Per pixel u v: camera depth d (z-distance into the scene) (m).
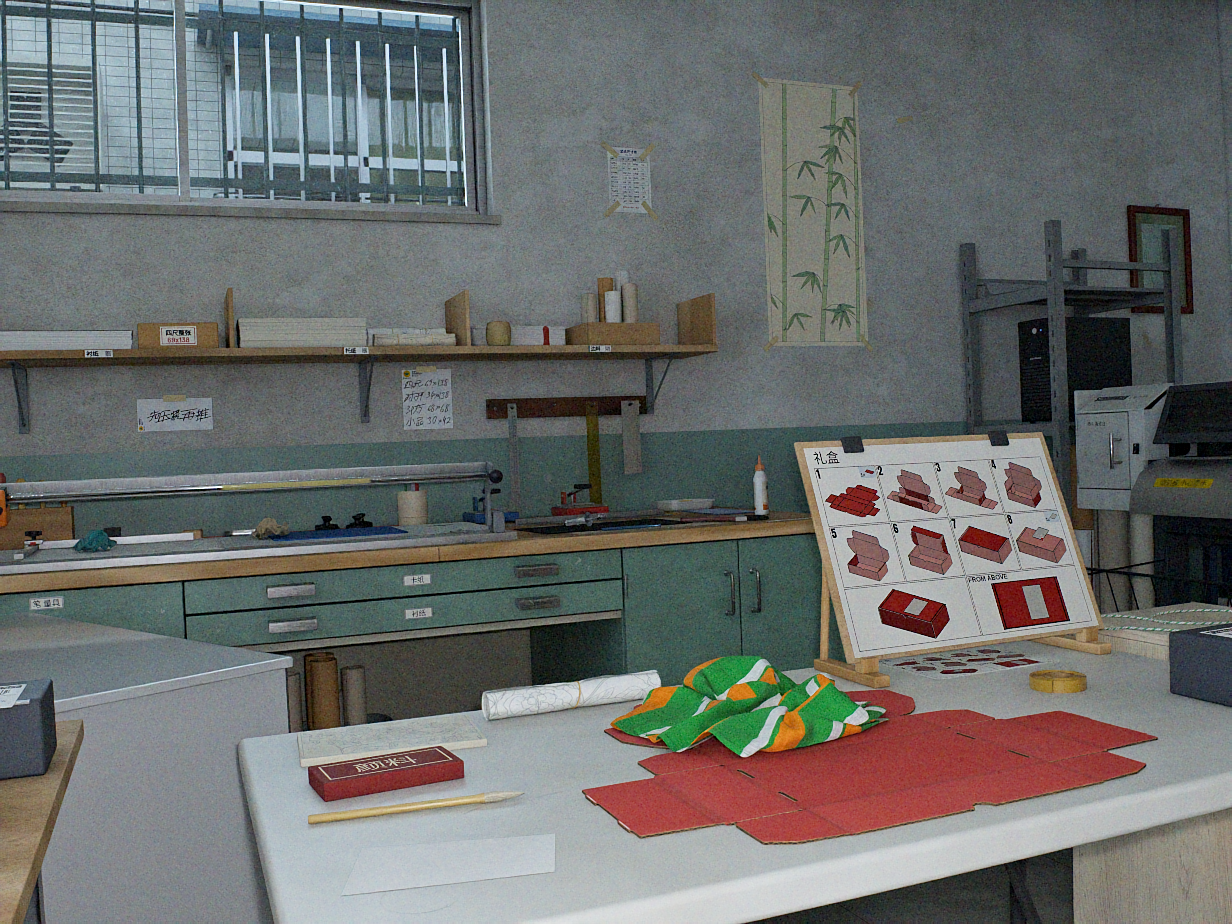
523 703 1.355
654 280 3.671
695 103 3.725
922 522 1.578
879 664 1.586
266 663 1.564
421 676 3.354
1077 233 4.338
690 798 1.015
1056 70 4.302
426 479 2.563
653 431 3.670
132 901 1.421
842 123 3.937
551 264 3.540
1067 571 1.633
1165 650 1.637
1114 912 1.745
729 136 3.772
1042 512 1.659
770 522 2.879
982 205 4.166
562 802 1.026
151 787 1.446
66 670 1.544
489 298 3.465
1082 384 3.824
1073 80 4.334
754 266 3.807
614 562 2.723
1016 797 0.972
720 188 3.759
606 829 0.949
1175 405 3.571
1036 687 1.381
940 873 0.889
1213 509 3.022
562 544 2.658
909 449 1.619
